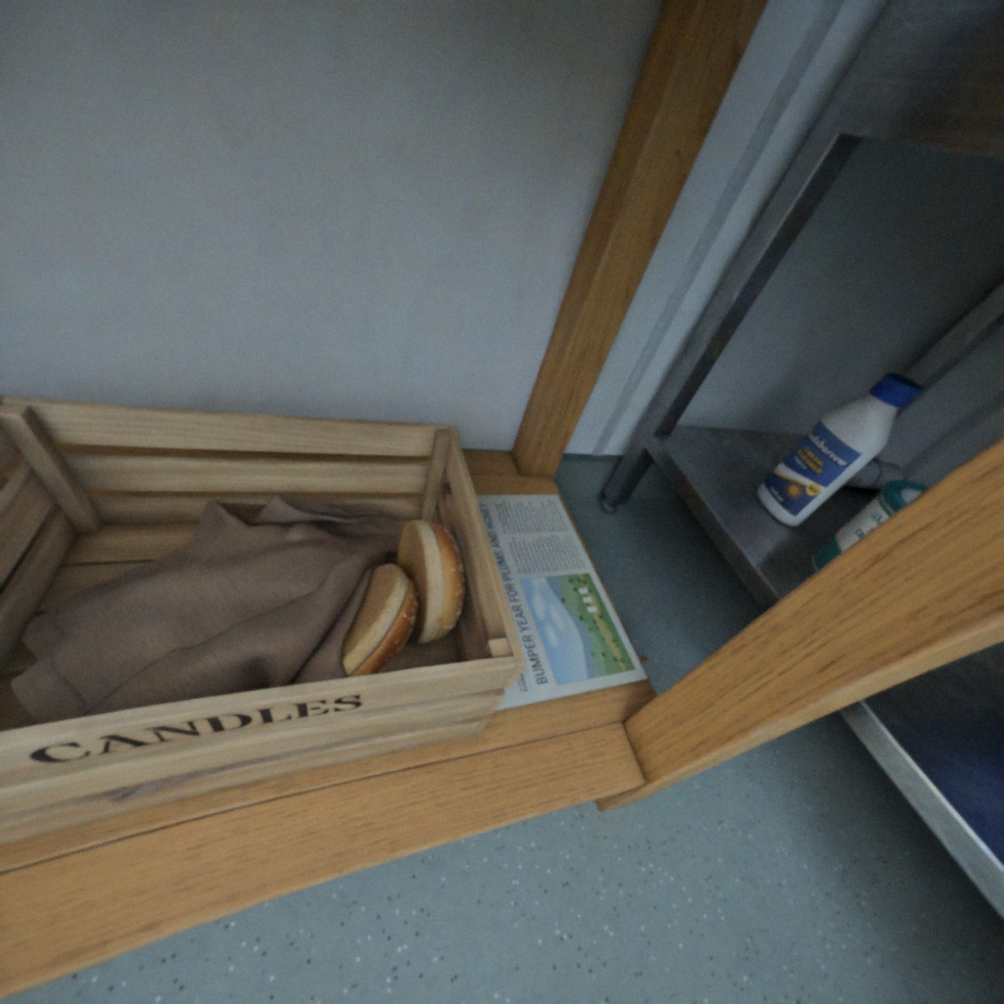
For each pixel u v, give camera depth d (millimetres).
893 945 475
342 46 363
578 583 548
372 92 385
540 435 628
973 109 355
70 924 267
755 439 803
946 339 771
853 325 730
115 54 343
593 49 402
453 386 620
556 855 445
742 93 456
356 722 292
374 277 490
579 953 400
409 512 534
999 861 358
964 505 200
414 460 637
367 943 371
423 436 455
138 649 309
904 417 871
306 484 462
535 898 417
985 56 351
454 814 347
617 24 396
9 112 353
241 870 296
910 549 217
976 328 739
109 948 265
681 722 362
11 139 362
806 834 526
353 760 354
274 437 411
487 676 290
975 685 491
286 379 550
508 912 406
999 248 694
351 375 569
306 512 446
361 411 612
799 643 269
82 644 305
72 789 251
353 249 465
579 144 449
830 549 550
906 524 219
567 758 399
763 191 532
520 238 499
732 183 513
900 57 398
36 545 374
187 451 538
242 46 352
